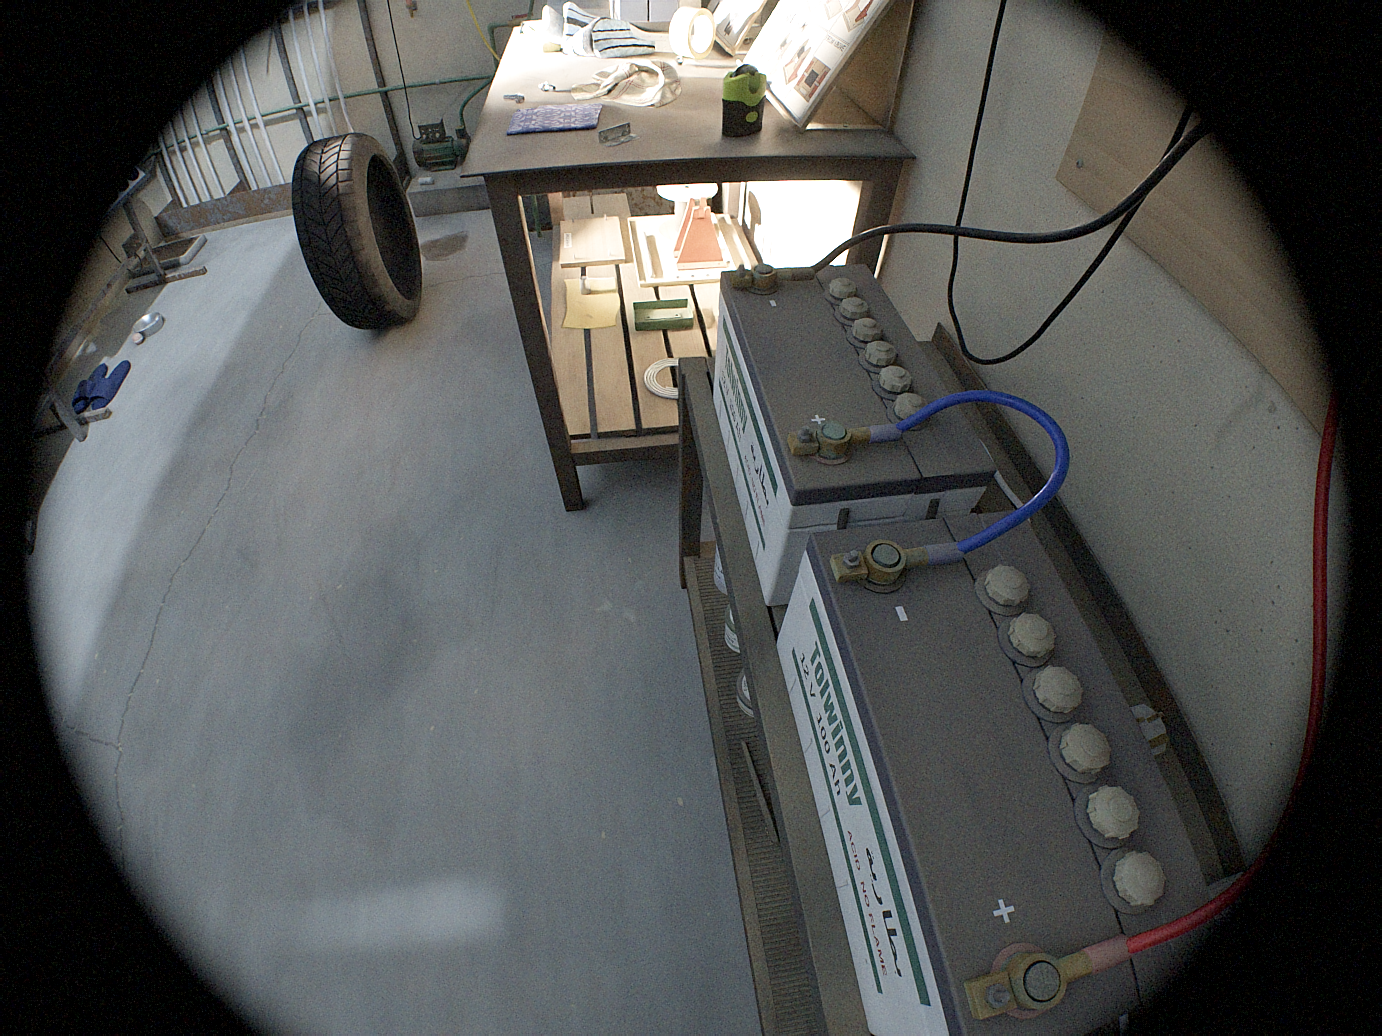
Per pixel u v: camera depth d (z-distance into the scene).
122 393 1.761
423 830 1.010
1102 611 0.594
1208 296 0.420
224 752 1.073
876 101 0.958
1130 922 0.264
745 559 0.631
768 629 0.581
